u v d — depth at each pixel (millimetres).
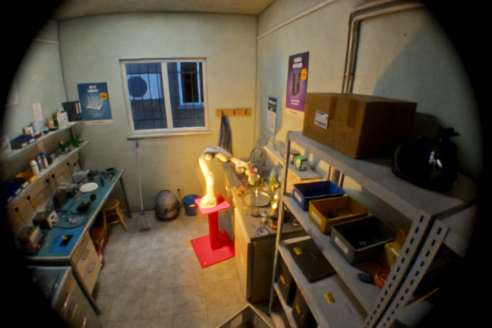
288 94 2208
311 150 1031
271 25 2462
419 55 848
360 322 982
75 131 2874
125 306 1975
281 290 1615
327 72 1545
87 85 2698
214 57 2967
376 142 849
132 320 1843
